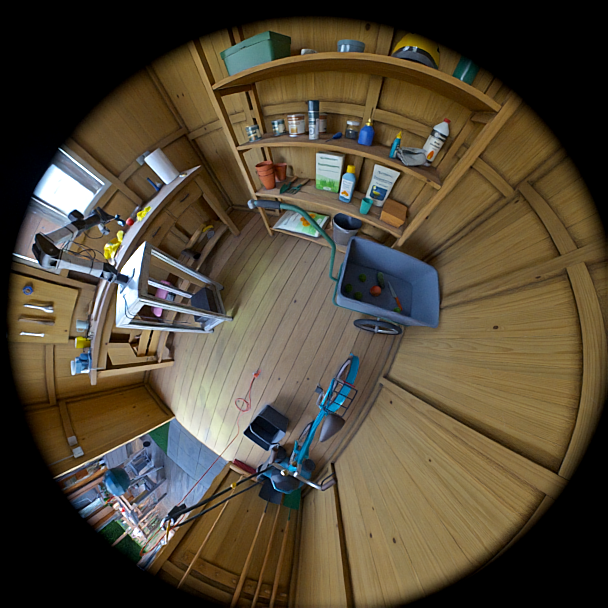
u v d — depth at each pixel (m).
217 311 1.018
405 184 0.538
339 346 1.100
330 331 1.123
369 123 0.230
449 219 0.557
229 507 0.411
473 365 0.346
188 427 0.948
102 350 0.323
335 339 1.111
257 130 0.322
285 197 0.733
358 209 0.694
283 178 0.751
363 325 1.086
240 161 0.477
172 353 1.103
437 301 0.648
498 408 0.169
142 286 0.346
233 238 1.324
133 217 0.406
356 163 0.533
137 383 0.876
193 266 1.033
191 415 0.980
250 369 1.077
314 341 1.111
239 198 1.227
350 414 0.996
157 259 0.612
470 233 0.493
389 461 0.453
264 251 1.271
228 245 1.308
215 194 1.069
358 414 0.992
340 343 1.104
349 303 0.744
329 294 1.177
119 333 0.635
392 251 0.710
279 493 0.678
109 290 0.323
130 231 0.390
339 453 0.870
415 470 0.301
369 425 0.821
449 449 0.247
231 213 1.417
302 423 0.988
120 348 0.655
